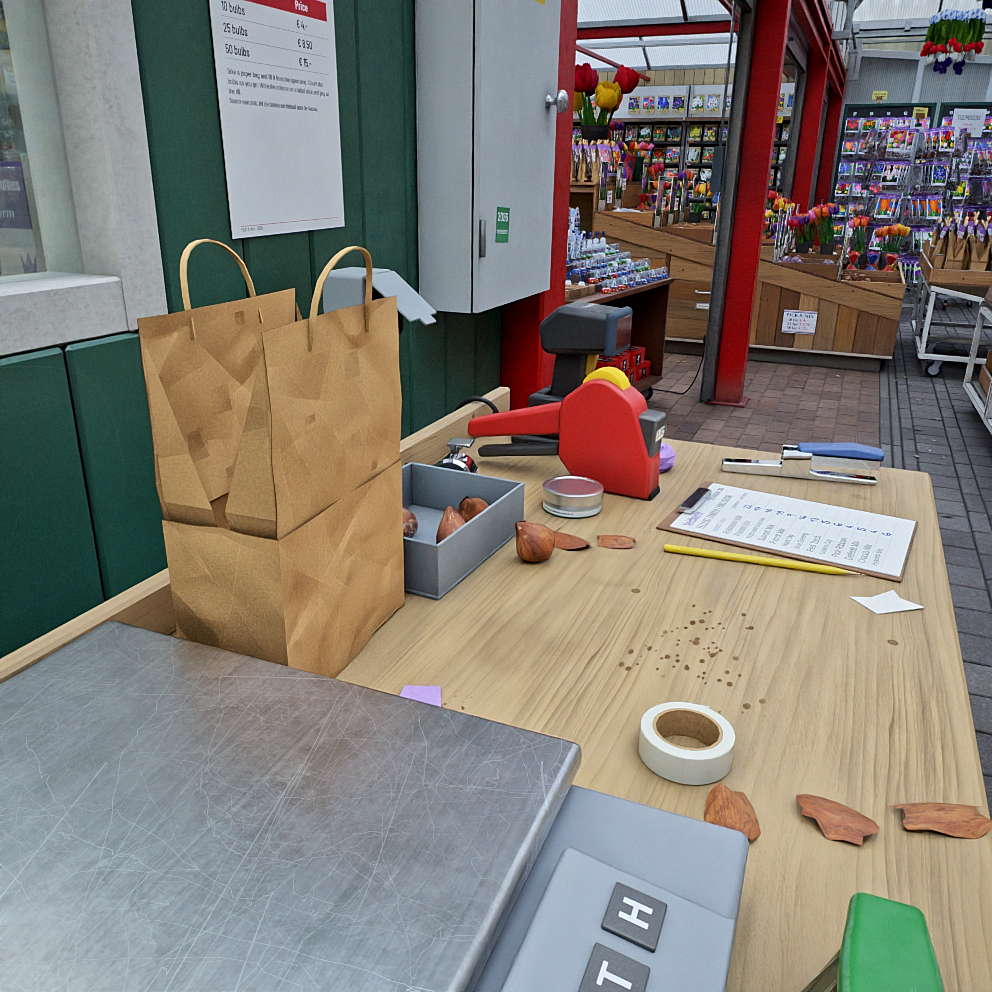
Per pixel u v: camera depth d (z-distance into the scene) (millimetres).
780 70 4130
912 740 530
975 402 4256
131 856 350
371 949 310
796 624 665
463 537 715
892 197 7409
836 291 5474
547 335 1026
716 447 1099
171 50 757
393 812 376
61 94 711
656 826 401
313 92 948
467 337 1434
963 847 445
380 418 596
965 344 6567
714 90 10131
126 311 759
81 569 753
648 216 5798
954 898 413
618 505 900
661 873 374
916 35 9292
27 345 674
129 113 726
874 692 579
